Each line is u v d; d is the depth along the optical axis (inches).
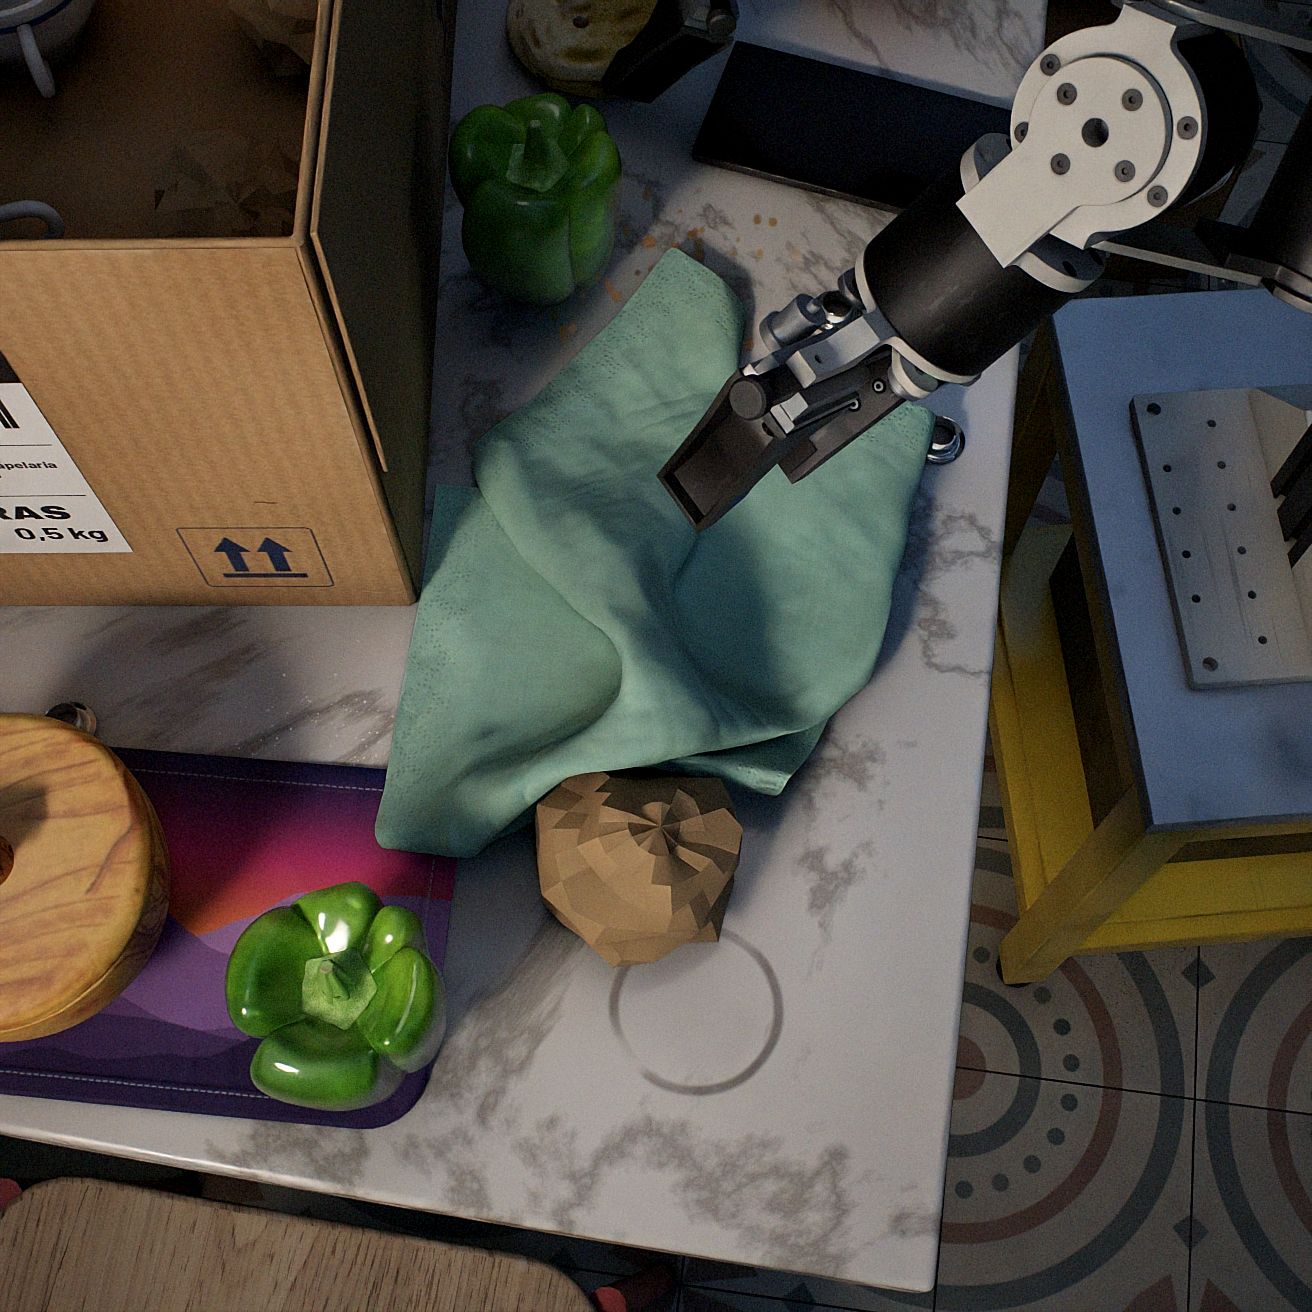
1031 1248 52.28
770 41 33.71
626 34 31.94
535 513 28.55
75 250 19.53
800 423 20.30
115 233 31.78
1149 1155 53.35
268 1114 25.55
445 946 26.57
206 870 27.04
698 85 33.28
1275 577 40.21
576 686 28.20
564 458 29.67
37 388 22.35
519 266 28.54
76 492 25.04
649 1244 24.95
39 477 24.60
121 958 23.69
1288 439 39.88
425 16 29.43
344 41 21.06
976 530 29.44
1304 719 39.23
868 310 20.86
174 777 27.65
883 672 28.42
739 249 31.75
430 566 29.15
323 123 20.17
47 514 25.70
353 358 22.03
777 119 32.56
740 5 34.08
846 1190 25.18
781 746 27.36
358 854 27.13
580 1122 25.59
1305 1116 53.79
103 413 22.96
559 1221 25.03
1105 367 42.95
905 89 32.84
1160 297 43.78
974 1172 53.19
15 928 23.36
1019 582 54.63
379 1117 25.53
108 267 19.84
